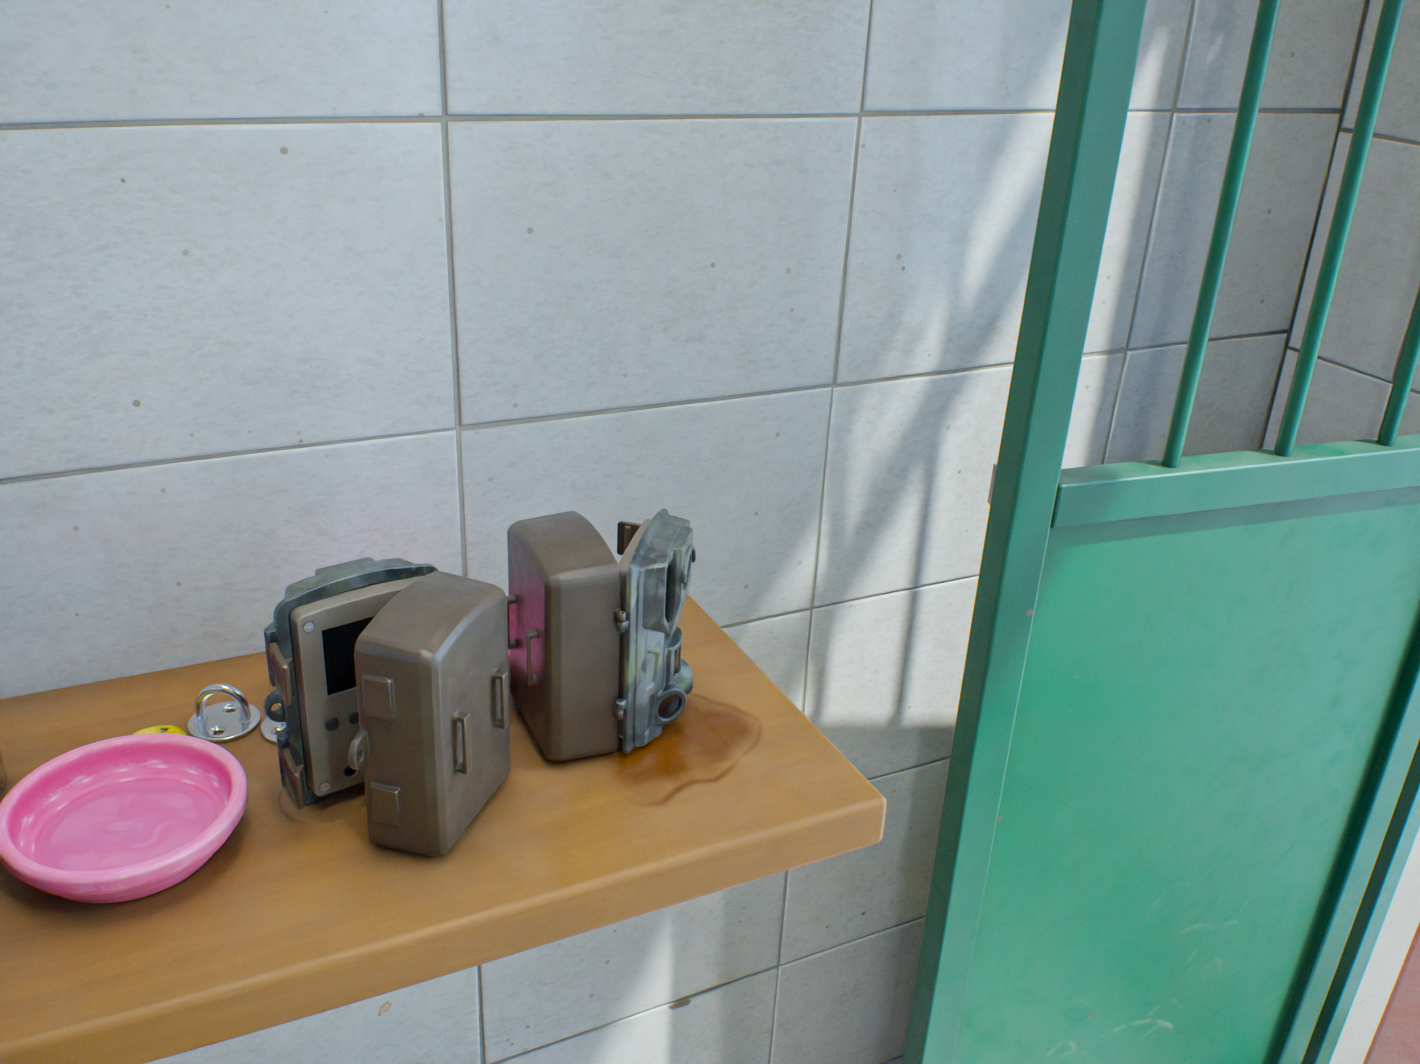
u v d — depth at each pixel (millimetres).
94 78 667
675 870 667
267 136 718
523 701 763
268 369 772
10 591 757
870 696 1129
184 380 752
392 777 635
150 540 782
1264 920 1184
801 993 1259
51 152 672
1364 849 1170
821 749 764
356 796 703
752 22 820
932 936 1036
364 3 712
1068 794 1015
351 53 719
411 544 863
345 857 656
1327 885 1196
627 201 831
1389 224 1070
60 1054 544
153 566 790
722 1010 1215
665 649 740
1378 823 1159
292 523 819
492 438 857
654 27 792
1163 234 1057
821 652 1079
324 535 832
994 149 945
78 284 705
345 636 658
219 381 762
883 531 1054
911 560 1083
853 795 723
